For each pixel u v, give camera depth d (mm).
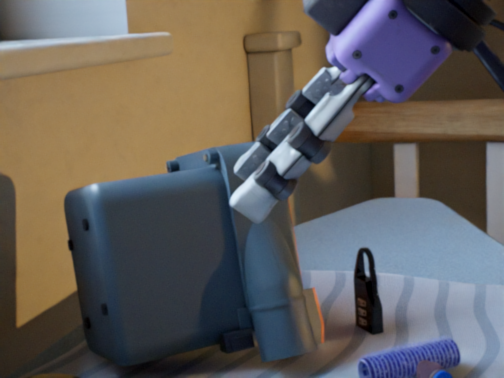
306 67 1537
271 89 1220
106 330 539
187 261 541
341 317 640
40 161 719
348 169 1881
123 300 522
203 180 550
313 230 905
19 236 691
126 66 867
